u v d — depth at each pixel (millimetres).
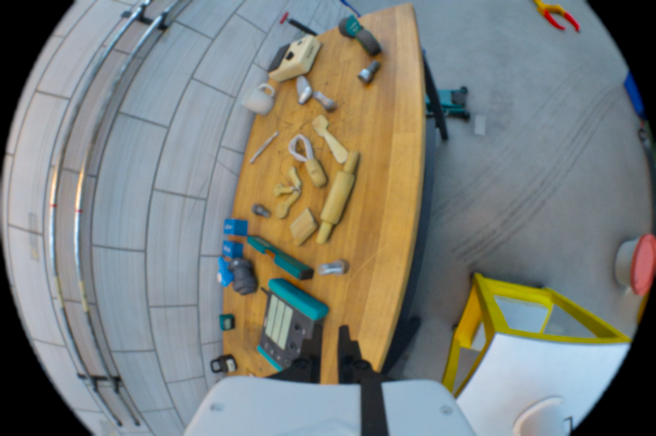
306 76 556
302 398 51
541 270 639
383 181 354
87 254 271
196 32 429
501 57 823
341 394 54
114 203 354
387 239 333
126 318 354
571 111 514
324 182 417
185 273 556
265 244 492
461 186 1009
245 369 528
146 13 238
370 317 324
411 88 340
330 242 402
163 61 381
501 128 868
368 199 367
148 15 249
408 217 317
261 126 657
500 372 186
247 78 657
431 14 1178
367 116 395
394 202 336
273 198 537
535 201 718
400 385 57
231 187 688
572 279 484
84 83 176
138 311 398
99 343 234
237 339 575
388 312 307
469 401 197
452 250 992
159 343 437
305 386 58
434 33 1164
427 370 895
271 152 583
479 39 917
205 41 472
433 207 1099
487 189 911
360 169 387
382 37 401
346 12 1095
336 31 521
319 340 112
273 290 421
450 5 1045
